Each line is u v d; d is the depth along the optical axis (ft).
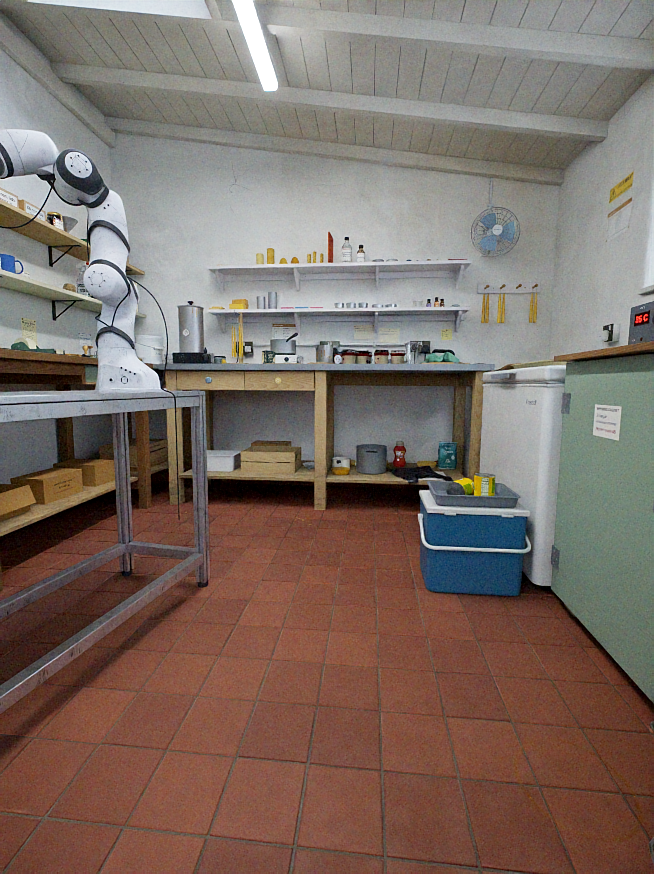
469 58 6.582
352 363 8.364
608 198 7.398
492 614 4.737
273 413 10.549
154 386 4.526
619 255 7.042
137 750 2.945
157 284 10.486
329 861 2.266
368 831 2.419
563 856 2.298
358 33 6.129
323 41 6.715
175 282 10.435
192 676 3.691
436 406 10.130
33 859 2.268
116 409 3.743
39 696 3.445
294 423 10.523
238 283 10.283
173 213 10.258
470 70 6.818
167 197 10.230
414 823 2.465
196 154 10.052
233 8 6.258
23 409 2.907
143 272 10.406
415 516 8.221
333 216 9.892
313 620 4.580
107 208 4.257
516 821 2.481
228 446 10.766
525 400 5.497
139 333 10.674
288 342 9.228
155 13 6.376
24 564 5.944
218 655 3.992
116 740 3.024
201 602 4.943
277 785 2.694
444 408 10.115
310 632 4.356
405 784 2.705
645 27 5.606
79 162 3.929
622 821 2.483
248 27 5.962
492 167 9.268
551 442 4.915
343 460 9.268
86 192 4.093
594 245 7.838
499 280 9.682
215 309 9.750
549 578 5.089
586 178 8.174
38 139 3.898
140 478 8.532
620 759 2.897
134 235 10.412
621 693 3.521
